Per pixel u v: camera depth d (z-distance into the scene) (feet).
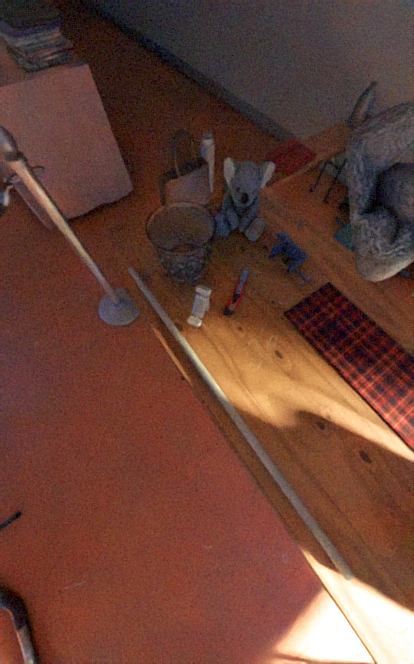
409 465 1.545
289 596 3.099
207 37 7.636
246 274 2.136
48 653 2.871
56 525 3.386
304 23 5.393
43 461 3.718
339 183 6.603
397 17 4.253
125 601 3.066
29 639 2.872
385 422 1.654
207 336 1.915
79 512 3.451
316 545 1.372
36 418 3.980
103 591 3.104
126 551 3.274
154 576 3.169
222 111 8.151
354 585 1.302
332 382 1.768
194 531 3.371
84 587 3.118
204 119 7.927
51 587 3.115
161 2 8.394
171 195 3.341
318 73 5.689
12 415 3.997
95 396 4.138
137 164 6.881
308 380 1.773
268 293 2.092
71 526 3.383
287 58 6.063
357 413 1.678
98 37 10.734
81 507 3.476
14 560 3.224
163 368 4.358
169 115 8.013
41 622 2.980
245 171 1.878
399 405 1.688
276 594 3.106
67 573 3.174
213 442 3.851
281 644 2.919
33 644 2.901
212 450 3.803
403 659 1.189
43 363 4.378
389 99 4.915
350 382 1.754
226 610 3.040
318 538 1.342
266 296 2.079
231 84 7.845
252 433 1.575
